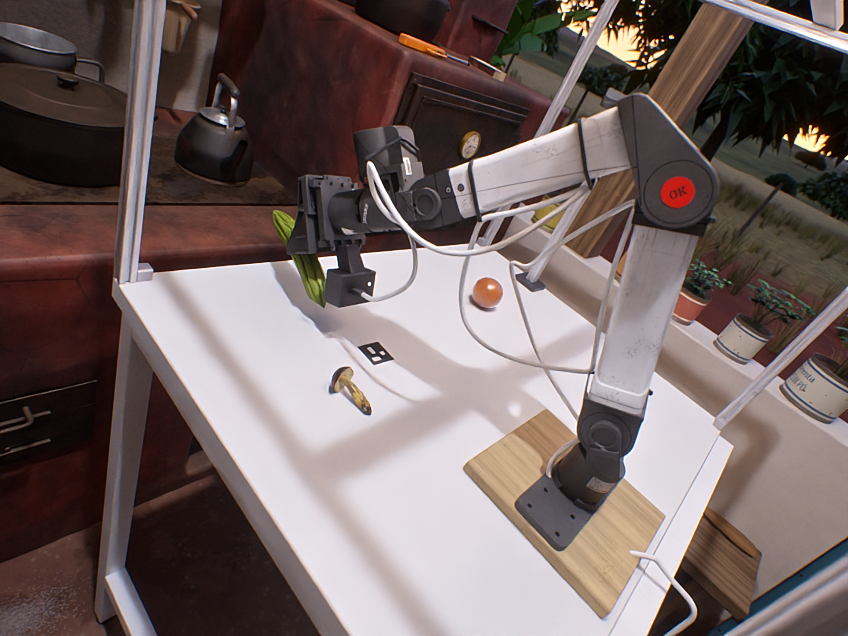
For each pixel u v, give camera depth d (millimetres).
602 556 545
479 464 584
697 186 413
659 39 10910
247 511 501
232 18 1318
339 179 659
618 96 934
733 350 1436
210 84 1440
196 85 1425
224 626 1142
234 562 1262
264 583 1251
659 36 10609
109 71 1259
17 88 844
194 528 1290
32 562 1095
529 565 516
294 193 1270
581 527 554
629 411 513
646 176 429
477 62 1318
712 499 1506
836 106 14669
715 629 1593
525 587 493
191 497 1353
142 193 557
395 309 821
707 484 778
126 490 826
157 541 1230
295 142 1233
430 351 763
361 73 1049
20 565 1082
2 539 1026
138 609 922
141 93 494
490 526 537
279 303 708
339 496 492
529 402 758
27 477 972
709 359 1448
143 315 583
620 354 509
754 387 908
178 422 1182
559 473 596
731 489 1467
